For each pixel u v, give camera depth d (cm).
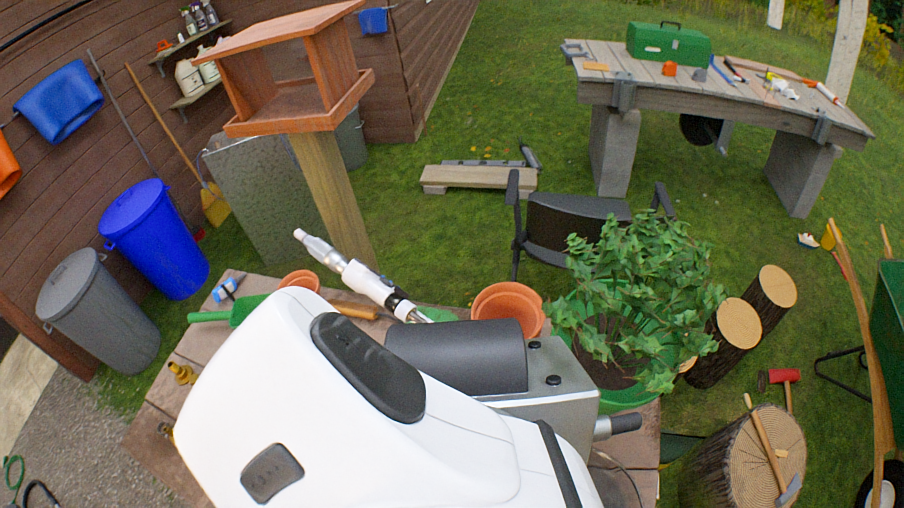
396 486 5.7
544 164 231.6
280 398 6.9
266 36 70.3
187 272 206.7
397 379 7.8
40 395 171.9
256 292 86.6
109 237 167.1
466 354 12.4
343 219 115.8
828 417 58.0
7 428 150.8
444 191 229.7
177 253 197.4
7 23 106.1
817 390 70.0
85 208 177.7
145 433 61.8
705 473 67.9
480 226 204.2
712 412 94.4
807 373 78.6
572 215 88.6
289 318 7.2
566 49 172.9
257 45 70.1
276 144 168.0
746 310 88.2
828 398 63.4
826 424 56.8
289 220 199.1
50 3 127.1
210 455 7.6
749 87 118.0
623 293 31.6
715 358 91.5
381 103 268.5
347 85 87.0
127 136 201.1
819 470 46.1
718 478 59.9
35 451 137.9
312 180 107.6
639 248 31.7
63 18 138.5
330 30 76.7
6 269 128.9
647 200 185.7
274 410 6.9
